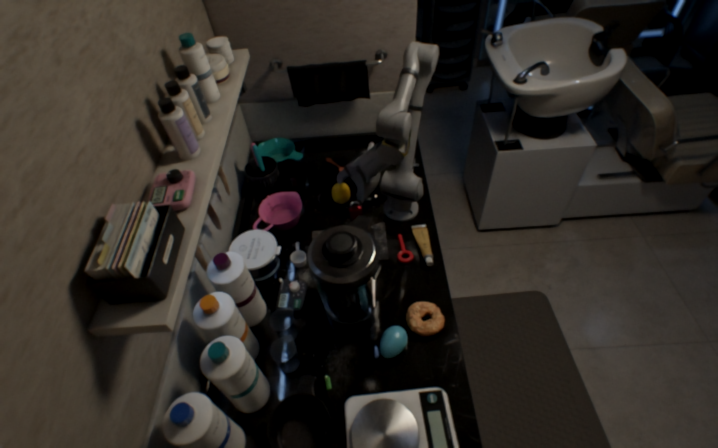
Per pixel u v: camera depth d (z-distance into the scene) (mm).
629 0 2178
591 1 2194
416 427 828
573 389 1725
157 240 651
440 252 1148
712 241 2161
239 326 873
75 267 578
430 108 3110
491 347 1867
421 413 854
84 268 596
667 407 1662
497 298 2027
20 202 494
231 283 886
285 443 855
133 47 766
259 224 1265
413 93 1051
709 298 1954
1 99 477
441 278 1093
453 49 2975
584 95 1578
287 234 1231
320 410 867
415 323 985
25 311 491
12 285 475
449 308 1034
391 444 812
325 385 932
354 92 1297
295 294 1069
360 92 1295
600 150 2241
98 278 574
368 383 928
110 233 601
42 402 506
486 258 2191
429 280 1092
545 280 2079
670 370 1754
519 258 2176
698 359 1776
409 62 950
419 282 1090
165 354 807
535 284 2068
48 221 535
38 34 539
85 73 627
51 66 558
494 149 1890
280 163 1374
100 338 620
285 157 1458
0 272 461
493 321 1948
